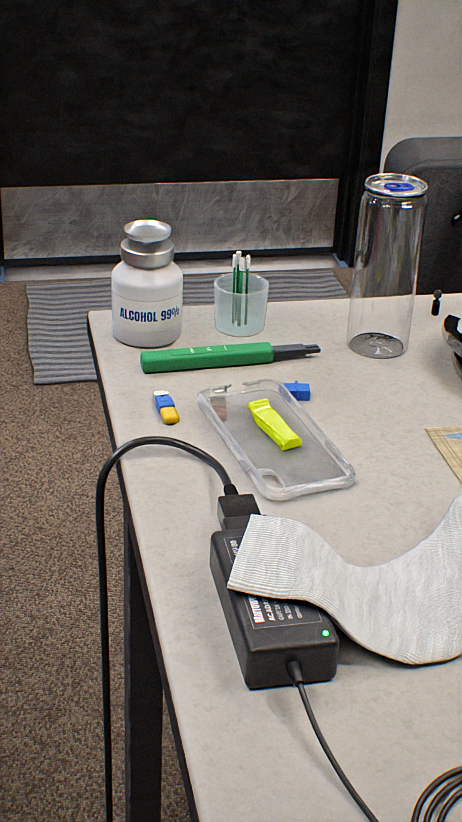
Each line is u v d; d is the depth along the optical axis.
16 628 1.831
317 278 3.092
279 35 2.912
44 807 1.524
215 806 0.591
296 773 0.612
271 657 0.653
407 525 0.815
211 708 0.651
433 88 2.979
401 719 0.650
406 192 0.974
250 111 2.997
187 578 0.753
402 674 0.682
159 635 0.707
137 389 0.973
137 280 1.008
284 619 0.672
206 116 2.980
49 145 2.936
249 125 3.015
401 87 2.960
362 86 2.971
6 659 1.768
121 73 2.881
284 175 3.106
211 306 1.125
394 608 0.714
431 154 1.260
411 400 0.975
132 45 2.851
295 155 3.083
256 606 0.681
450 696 0.667
